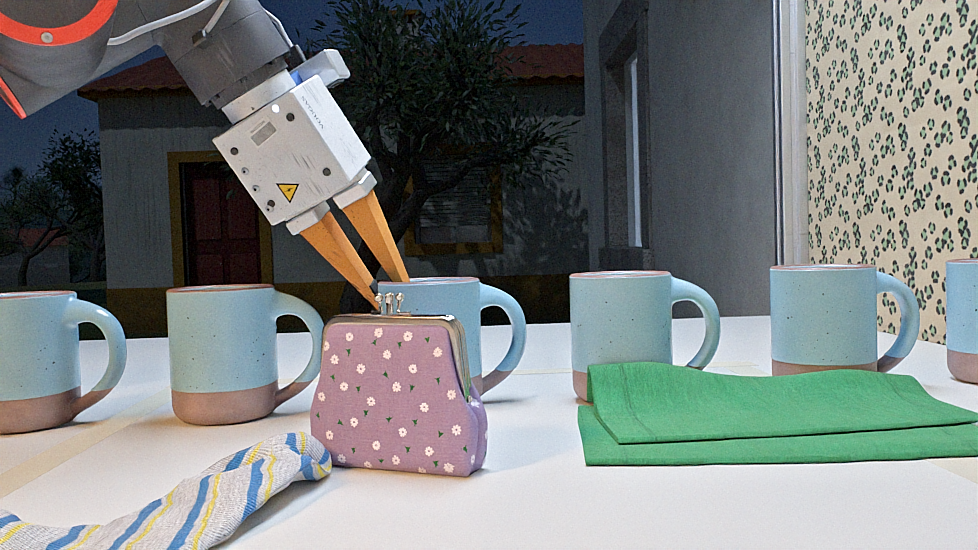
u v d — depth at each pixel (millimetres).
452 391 467
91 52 490
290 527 395
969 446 482
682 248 3224
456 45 7374
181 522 378
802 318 656
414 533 382
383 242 660
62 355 639
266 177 626
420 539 374
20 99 536
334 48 7951
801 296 656
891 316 1041
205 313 616
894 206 1025
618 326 637
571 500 422
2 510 358
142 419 662
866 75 1083
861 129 1102
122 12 552
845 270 643
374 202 659
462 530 383
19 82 529
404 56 7720
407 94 7759
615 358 639
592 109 5490
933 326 950
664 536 367
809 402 601
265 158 620
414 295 629
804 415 564
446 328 472
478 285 662
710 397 608
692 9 2966
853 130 1124
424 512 411
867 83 1082
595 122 5376
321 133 609
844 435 520
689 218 3104
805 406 592
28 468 520
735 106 2520
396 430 479
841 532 365
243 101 605
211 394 619
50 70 496
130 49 573
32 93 540
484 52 7820
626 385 607
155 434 606
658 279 643
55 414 633
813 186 1255
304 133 607
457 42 7324
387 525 394
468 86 7762
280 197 632
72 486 477
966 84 874
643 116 3786
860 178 1109
